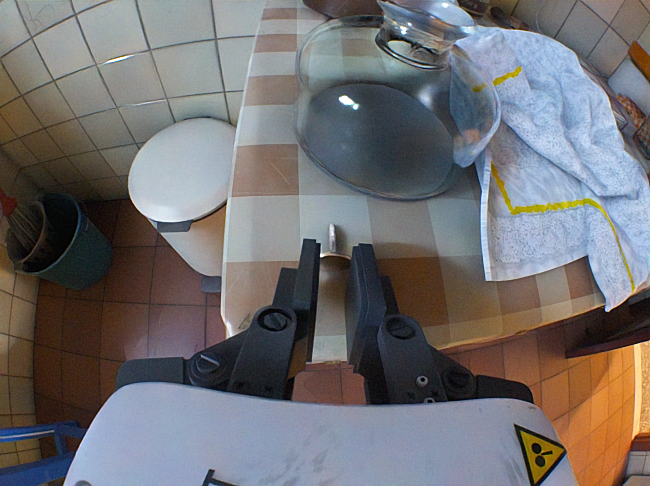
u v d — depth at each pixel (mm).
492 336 139
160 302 841
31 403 584
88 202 944
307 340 86
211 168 541
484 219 142
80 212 656
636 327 650
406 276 143
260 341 70
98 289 825
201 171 533
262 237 144
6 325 558
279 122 174
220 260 755
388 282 106
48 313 755
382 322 79
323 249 145
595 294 151
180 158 536
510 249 151
